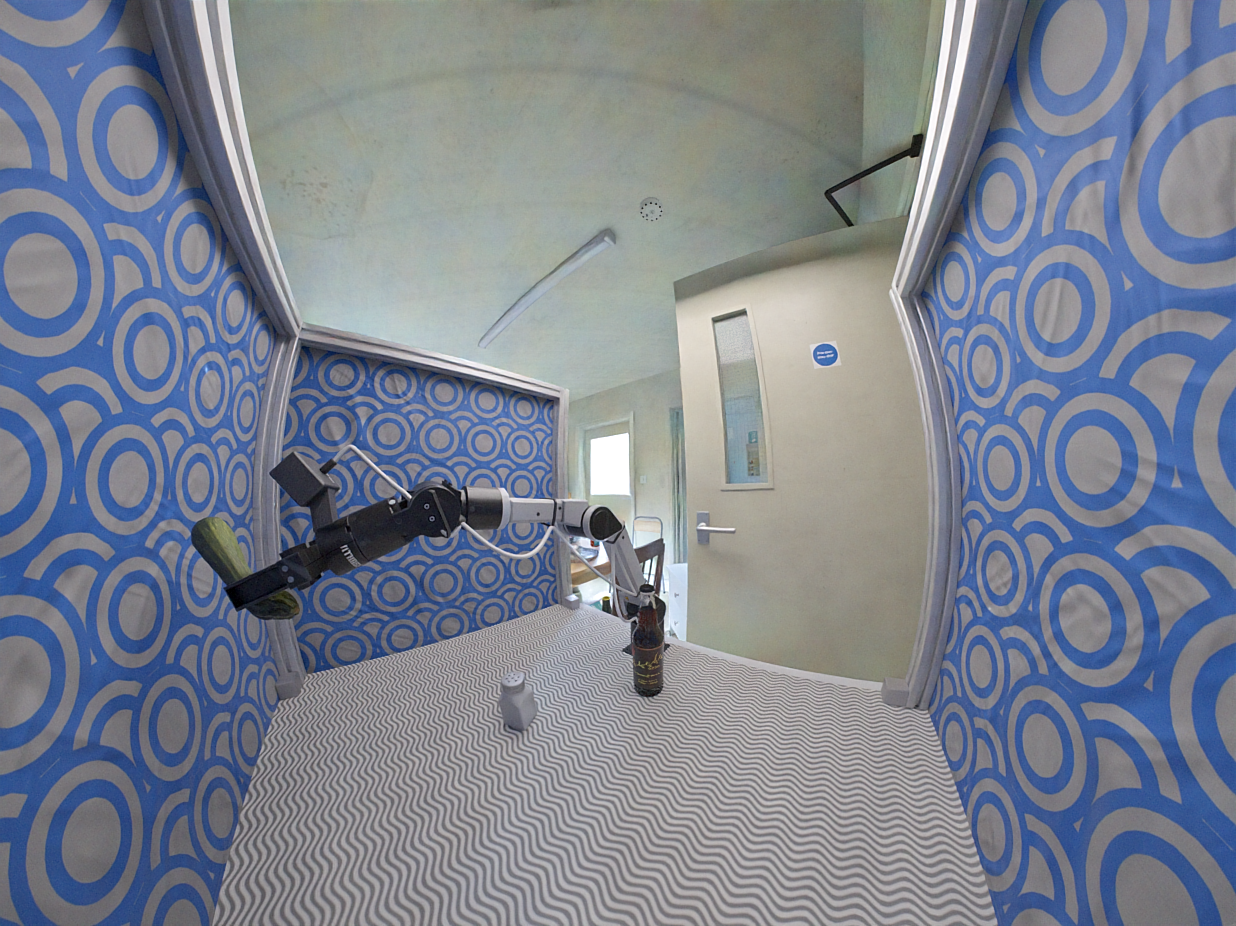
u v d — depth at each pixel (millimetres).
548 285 1274
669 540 2633
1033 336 88
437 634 499
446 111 339
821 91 298
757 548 700
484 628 605
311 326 280
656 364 2574
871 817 112
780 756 232
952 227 133
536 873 100
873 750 192
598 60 290
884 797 127
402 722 245
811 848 105
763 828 140
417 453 513
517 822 150
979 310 144
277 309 188
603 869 112
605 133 525
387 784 143
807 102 344
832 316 574
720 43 234
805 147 496
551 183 705
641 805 187
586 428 3529
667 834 150
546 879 96
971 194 88
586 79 341
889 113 237
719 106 418
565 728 312
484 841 120
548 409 844
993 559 159
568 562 830
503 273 1184
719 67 299
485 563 639
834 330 575
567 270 1173
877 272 481
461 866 89
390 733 217
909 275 227
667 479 2674
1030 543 109
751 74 304
